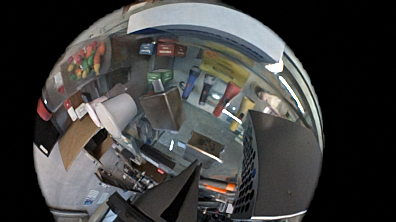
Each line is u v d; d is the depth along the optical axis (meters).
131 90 0.355
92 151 0.855
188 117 1.277
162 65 0.421
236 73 0.255
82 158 0.709
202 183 0.228
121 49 0.157
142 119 1.165
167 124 0.114
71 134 0.389
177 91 0.099
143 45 0.171
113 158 1.417
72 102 0.257
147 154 0.246
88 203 0.863
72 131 0.404
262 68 0.379
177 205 0.072
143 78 0.372
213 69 0.292
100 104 0.100
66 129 0.385
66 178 0.430
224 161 1.577
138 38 0.165
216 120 0.644
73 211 0.417
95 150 0.876
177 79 0.543
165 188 0.069
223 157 1.516
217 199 0.285
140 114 0.499
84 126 0.465
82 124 0.467
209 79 0.244
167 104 0.091
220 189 0.217
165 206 0.059
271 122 0.054
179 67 0.468
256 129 0.055
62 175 0.365
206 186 0.241
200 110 0.647
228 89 0.234
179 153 2.108
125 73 0.259
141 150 0.247
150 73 0.258
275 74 0.318
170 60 0.431
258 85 0.284
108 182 1.239
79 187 0.670
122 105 0.130
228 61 0.233
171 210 0.072
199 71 0.243
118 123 0.127
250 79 0.319
